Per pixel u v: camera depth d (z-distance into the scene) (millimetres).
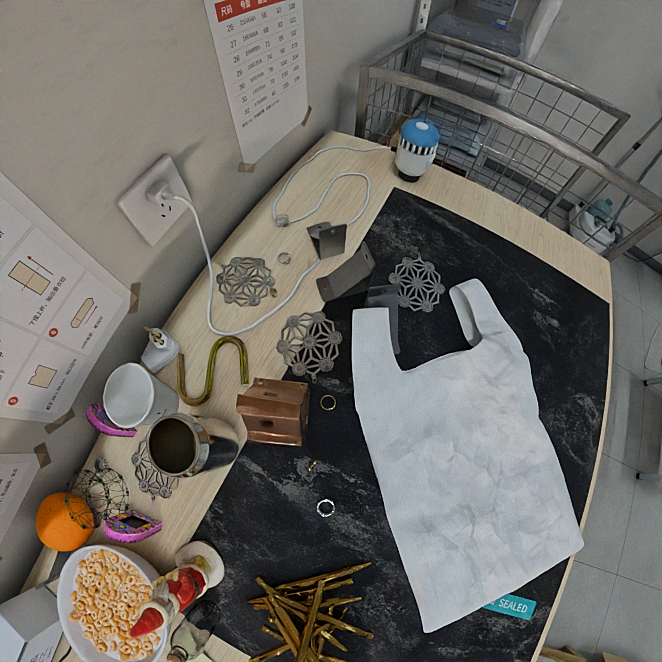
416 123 405
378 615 247
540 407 347
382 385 331
